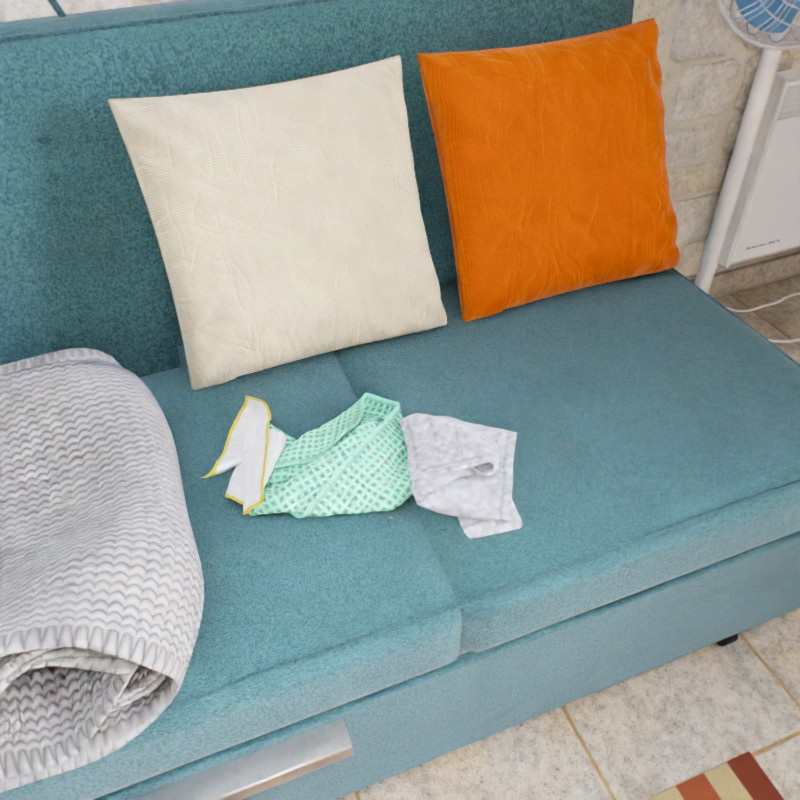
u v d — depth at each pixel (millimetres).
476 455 813
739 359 1014
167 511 712
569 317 1105
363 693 763
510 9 1047
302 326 987
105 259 1043
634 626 935
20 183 945
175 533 695
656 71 1081
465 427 854
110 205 997
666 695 1081
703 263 1456
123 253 1043
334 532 806
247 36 946
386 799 984
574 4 1077
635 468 866
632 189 1086
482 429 901
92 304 1065
